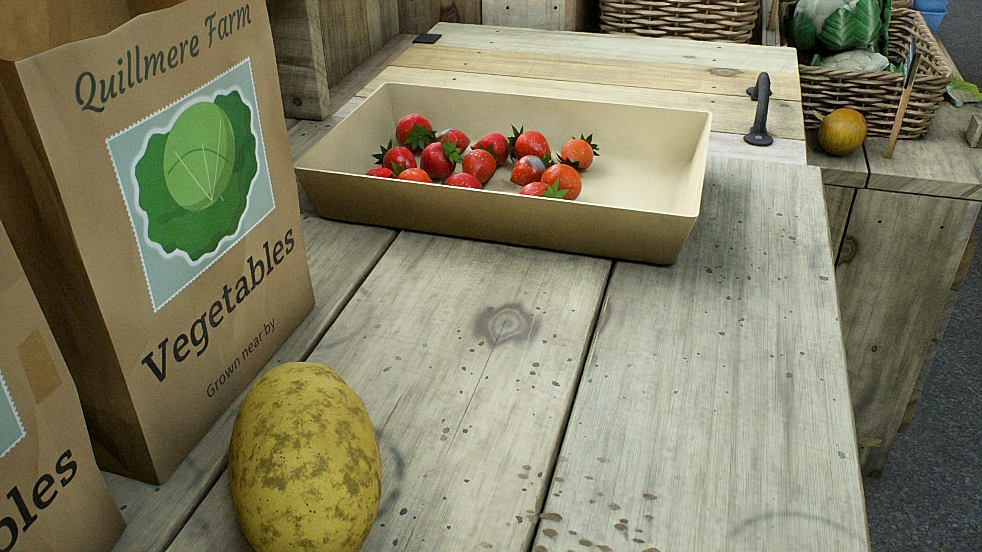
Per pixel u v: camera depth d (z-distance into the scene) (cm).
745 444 38.7
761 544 33.9
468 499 36.2
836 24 131.8
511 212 51.8
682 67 105.9
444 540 34.3
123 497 36.5
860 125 122.9
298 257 45.5
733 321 46.9
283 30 68.3
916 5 172.4
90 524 32.3
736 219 56.8
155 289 34.0
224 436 39.6
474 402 41.5
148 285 33.5
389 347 45.3
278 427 31.2
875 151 128.4
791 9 143.9
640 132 63.4
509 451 38.6
